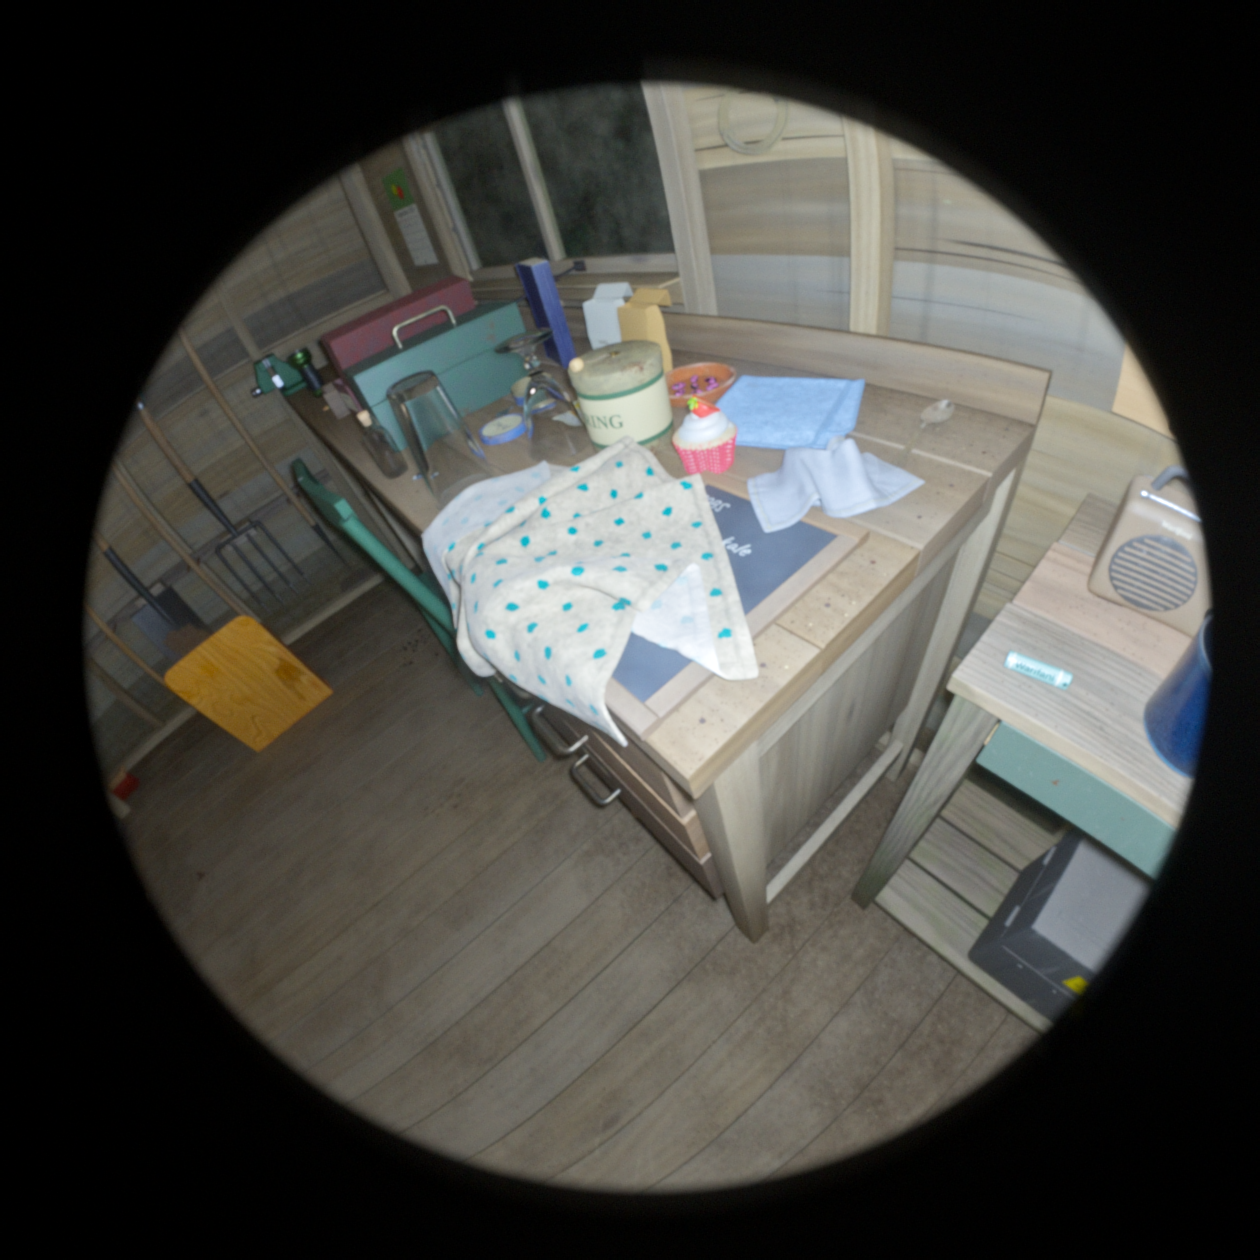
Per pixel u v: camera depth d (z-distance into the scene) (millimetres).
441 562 540
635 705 332
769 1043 814
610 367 504
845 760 747
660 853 1096
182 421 1361
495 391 822
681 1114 761
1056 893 543
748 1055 807
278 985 1026
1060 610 388
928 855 865
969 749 414
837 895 960
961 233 437
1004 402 482
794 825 737
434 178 1067
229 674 1396
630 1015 891
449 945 1043
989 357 469
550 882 1100
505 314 762
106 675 1478
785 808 643
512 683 543
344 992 1001
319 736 1555
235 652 1384
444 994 973
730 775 349
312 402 1202
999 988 693
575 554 455
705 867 590
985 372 477
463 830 1231
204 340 1284
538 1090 824
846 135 412
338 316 1504
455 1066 871
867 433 518
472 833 1220
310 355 1146
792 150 498
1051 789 359
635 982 930
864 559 393
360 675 1711
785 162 517
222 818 1405
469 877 1144
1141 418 378
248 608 1767
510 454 665
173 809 1470
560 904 1063
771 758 497
